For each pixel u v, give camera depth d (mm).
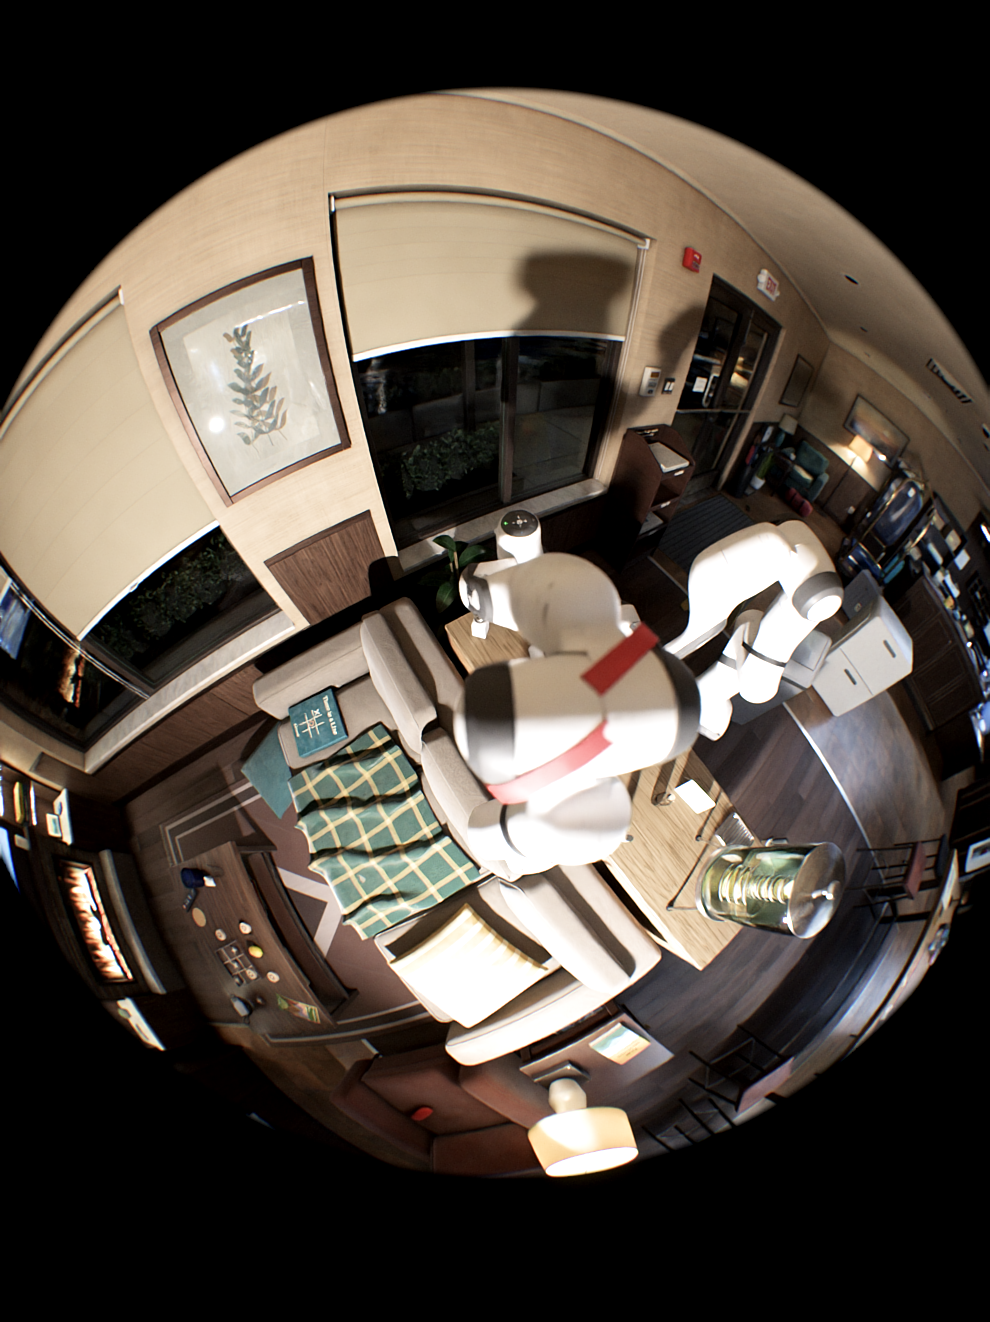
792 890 284
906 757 1386
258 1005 497
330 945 1034
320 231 297
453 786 836
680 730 226
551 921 639
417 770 1234
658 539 2336
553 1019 568
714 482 3144
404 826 1081
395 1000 894
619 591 2278
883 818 1158
